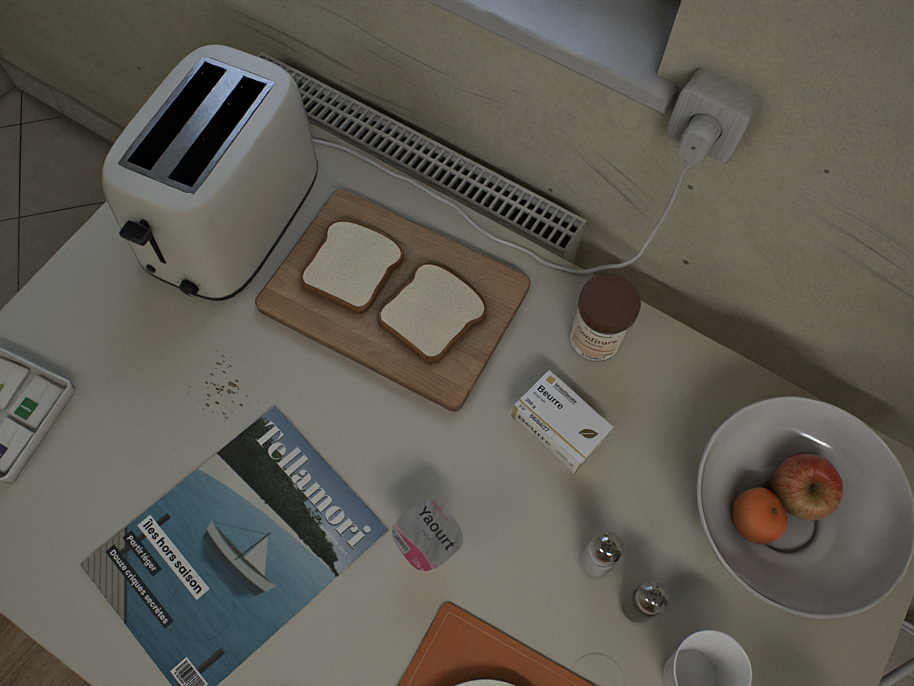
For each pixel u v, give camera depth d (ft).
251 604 3.008
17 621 2.965
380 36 3.875
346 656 2.953
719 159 3.114
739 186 3.353
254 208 3.318
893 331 3.504
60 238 6.490
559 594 3.067
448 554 2.901
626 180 3.718
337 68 4.278
